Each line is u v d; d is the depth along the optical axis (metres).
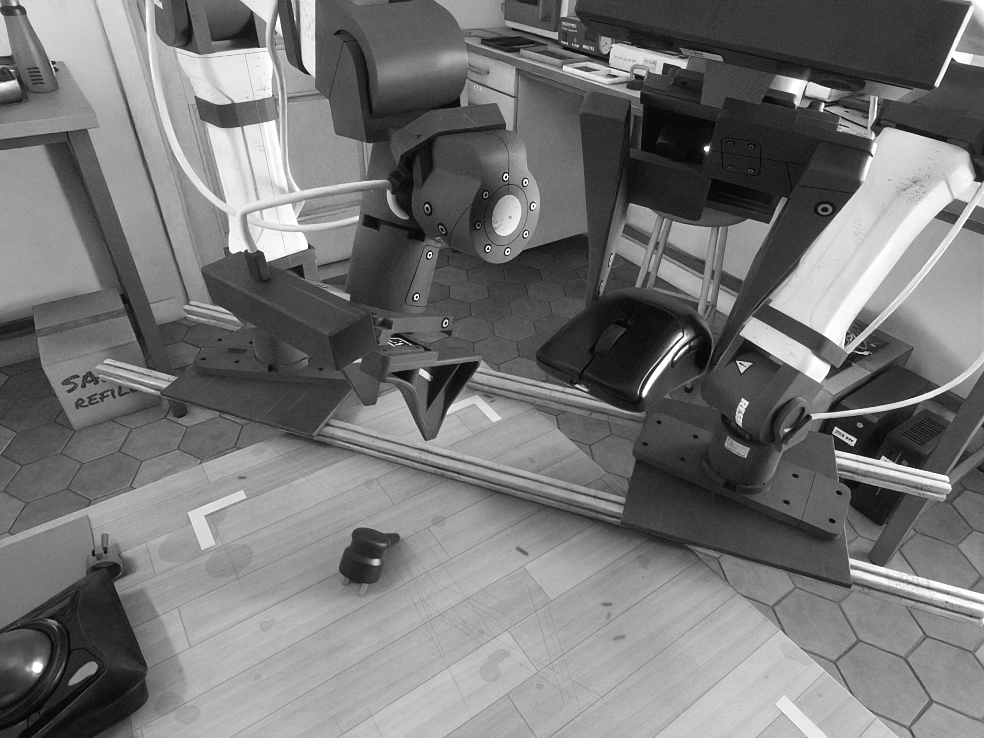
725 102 0.253
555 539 0.583
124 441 1.793
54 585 0.526
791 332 0.503
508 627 0.511
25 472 1.684
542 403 0.734
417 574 0.549
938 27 0.194
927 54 0.197
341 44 0.342
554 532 0.590
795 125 0.244
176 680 0.469
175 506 0.600
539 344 2.248
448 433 0.694
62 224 1.945
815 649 1.352
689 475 0.608
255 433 1.833
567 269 2.715
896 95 0.216
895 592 0.532
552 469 0.655
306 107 2.292
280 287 0.363
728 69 0.244
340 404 0.690
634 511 0.579
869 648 1.358
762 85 0.244
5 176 1.803
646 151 0.329
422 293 0.423
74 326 1.822
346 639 0.499
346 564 0.518
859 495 1.631
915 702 1.268
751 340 0.526
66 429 1.822
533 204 0.370
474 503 0.615
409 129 0.354
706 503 0.590
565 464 0.662
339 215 2.581
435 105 0.391
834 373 1.650
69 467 1.703
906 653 1.353
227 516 0.593
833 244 0.496
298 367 0.717
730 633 0.513
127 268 1.571
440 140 0.347
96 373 1.762
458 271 2.668
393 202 0.383
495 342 2.250
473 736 0.444
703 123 0.290
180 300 2.278
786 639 0.511
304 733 0.442
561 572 0.555
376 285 0.406
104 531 0.574
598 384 0.271
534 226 0.378
